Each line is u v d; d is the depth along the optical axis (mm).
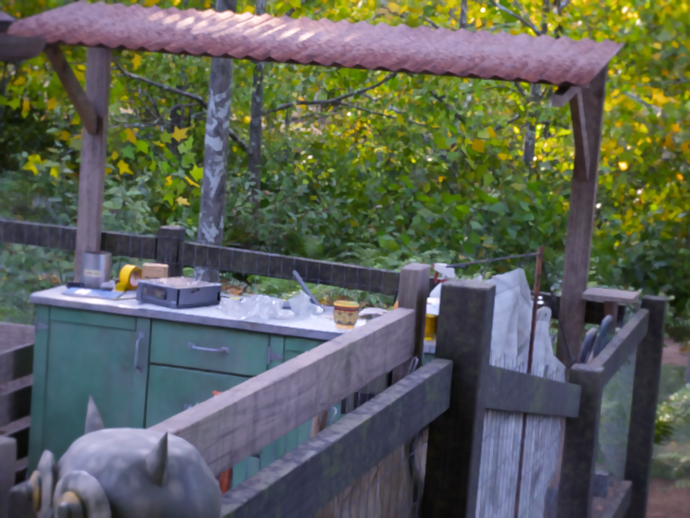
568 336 6372
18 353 6492
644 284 12958
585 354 5064
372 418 2584
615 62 15993
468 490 3122
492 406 3510
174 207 13749
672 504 7503
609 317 5447
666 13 16426
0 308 8881
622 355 5620
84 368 6338
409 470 3159
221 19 6518
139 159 14546
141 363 6266
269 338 6128
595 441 4790
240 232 13207
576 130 6030
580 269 6337
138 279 6675
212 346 6189
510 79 5565
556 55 5976
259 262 6755
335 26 6399
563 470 4804
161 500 1308
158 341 6246
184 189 13833
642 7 16479
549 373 4532
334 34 6286
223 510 2000
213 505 1342
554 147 18941
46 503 1340
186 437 2056
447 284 3099
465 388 3105
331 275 6675
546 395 4176
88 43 5962
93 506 1296
